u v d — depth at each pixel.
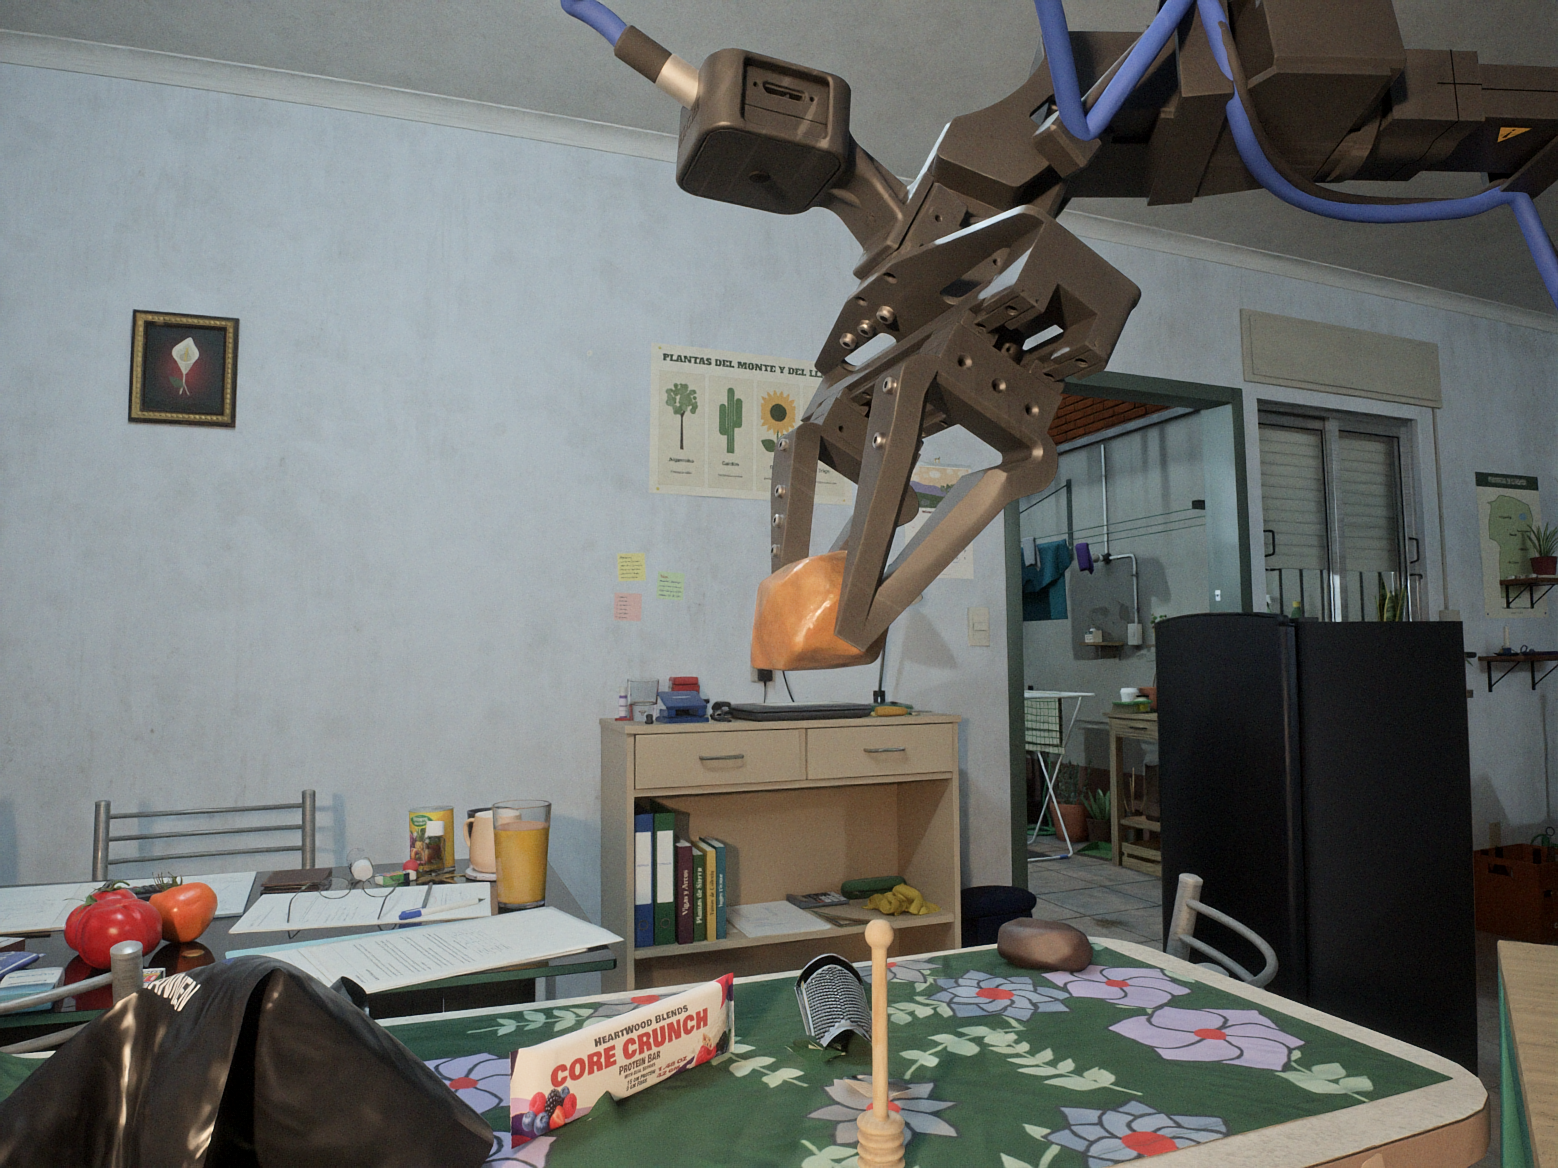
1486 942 3.556
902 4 2.204
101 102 2.299
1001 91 2.558
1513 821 3.945
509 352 2.616
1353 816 2.123
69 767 2.184
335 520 2.431
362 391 2.475
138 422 2.286
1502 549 4.033
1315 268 3.707
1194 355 3.482
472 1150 0.402
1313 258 3.641
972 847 3.010
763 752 2.424
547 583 2.608
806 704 2.560
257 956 0.396
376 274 2.507
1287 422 3.718
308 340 2.437
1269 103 0.315
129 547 2.261
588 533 2.657
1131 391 3.376
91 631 2.220
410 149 2.559
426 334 2.542
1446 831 2.167
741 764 2.402
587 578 2.648
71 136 2.271
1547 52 2.321
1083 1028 0.577
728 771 2.389
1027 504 6.624
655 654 2.699
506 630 2.561
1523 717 4.013
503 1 2.174
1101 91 0.301
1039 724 5.515
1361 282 3.815
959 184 0.320
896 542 2.992
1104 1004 0.616
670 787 2.346
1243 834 2.219
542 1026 0.588
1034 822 6.453
